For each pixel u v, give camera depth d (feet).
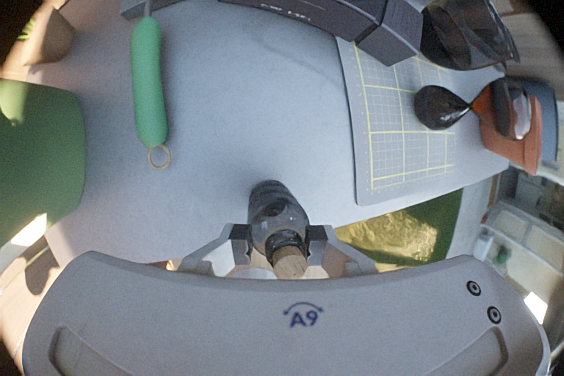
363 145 0.534
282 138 0.498
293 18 0.364
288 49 0.406
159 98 0.337
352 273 0.204
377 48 0.371
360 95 0.476
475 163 0.703
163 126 0.369
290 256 0.236
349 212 0.620
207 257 0.228
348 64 0.435
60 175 0.247
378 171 0.575
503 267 4.944
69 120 0.243
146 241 0.520
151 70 0.286
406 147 0.564
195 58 0.367
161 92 0.341
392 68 0.453
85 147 0.352
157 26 0.231
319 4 0.268
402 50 0.320
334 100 0.482
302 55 0.419
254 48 0.390
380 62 0.442
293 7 0.303
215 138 0.464
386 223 4.368
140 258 0.536
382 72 0.456
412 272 0.167
